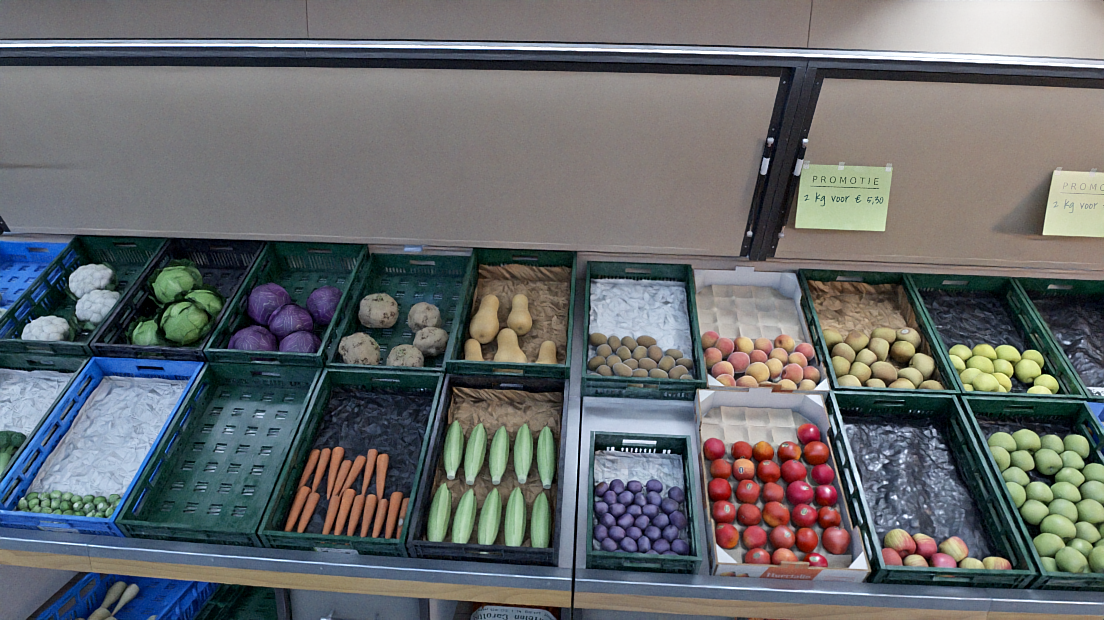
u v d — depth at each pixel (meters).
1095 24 1.962
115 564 1.882
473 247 2.702
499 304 2.641
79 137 2.394
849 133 2.195
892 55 1.974
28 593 2.341
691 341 2.456
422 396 2.308
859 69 2.048
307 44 2.068
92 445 2.169
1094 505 1.896
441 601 2.204
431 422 2.110
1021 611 1.742
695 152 2.283
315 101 2.240
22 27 2.154
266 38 2.116
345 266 2.818
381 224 2.585
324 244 2.698
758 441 2.179
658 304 2.639
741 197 2.395
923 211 2.384
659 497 1.984
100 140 2.397
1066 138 2.150
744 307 2.635
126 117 2.325
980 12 1.975
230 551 1.866
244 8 2.100
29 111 2.330
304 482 2.056
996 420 2.204
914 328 2.474
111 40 2.099
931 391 2.181
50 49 2.139
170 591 2.593
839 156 2.256
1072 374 2.227
